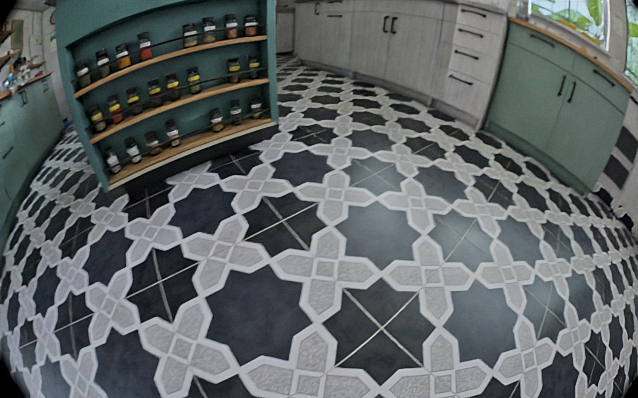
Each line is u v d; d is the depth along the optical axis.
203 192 0.752
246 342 0.397
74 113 0.377
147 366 0.296
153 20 0.460
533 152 1.130
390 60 1.637
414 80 1.556
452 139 1.181
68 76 0.298
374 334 0.426
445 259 0.575
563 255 0.534
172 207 0.685
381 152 1.000
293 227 0.655
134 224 0.608
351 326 0.441
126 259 0.502
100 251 0.498
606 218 0.676
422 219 0.694
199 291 0.475
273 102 0.902
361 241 0.625
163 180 0.797
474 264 0.555
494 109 1.228
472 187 0.838
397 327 0.436
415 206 0.739
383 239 0.631
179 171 0.832
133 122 0.565
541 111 0.933
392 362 0.373
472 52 1.085
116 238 0.551
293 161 0.915
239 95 0.866
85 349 0.247
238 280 0.513
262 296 0.487
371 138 1.100
